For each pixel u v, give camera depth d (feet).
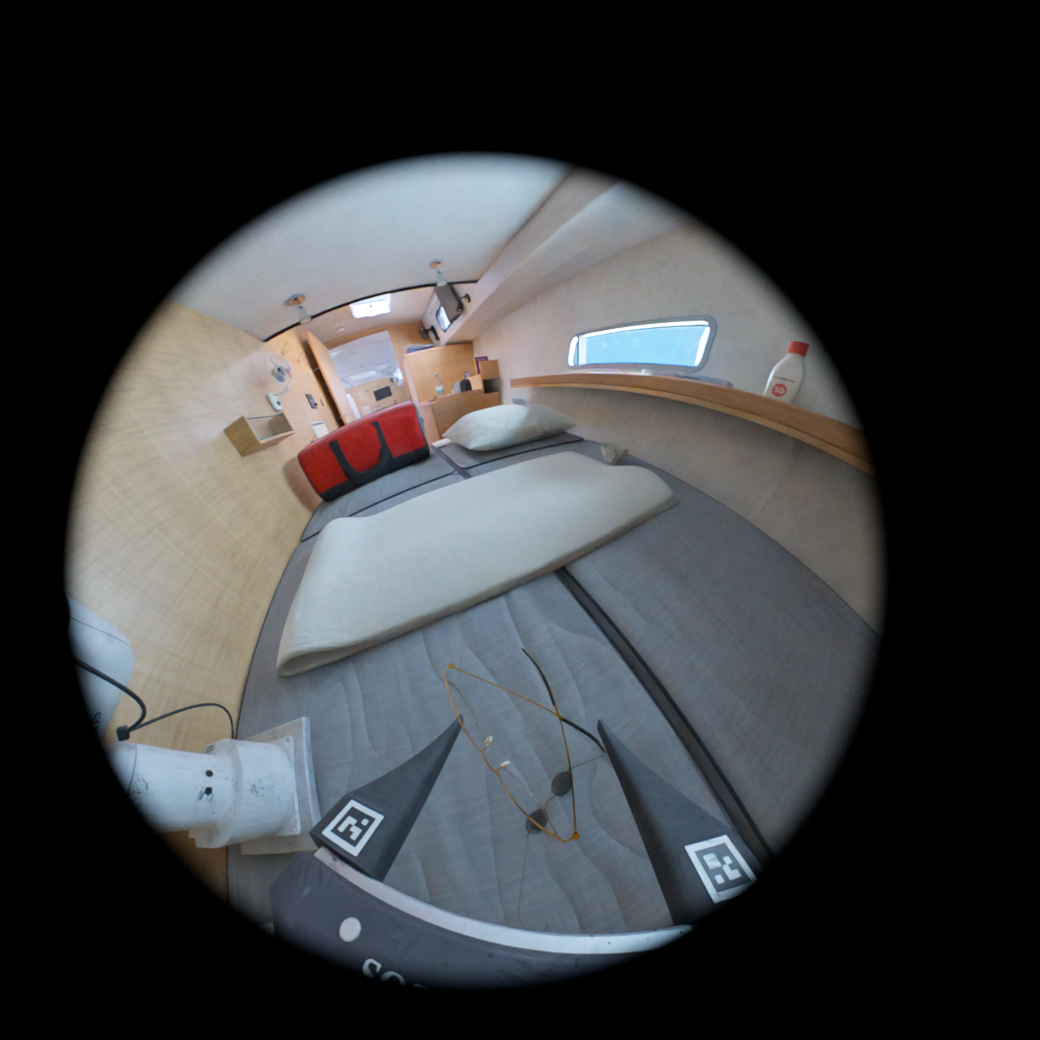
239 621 1.038
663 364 1.288
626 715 0.551
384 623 0.925
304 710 0.725
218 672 0.731
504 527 1.216
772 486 0.773
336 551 1.392
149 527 0.457
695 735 0.425
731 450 1.023
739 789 0.236
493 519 1.316
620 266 0.890
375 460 2.468
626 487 1.239
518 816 0.410
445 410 4.694
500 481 1.840
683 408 1.299
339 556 1.357
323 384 4.261
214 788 0.218
